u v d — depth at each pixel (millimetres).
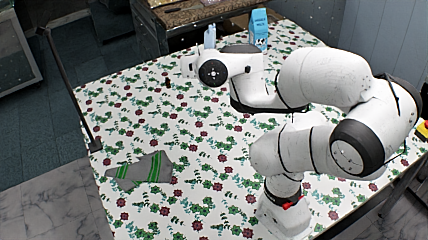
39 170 2121
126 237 983
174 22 1837
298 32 1897
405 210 1758
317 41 1815
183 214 1045
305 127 790
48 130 2425
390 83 499
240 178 1145
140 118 1396
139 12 2344
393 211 1765
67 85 1036
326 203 1045
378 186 1075
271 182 901
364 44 2505
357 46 2589
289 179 864
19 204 1900
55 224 1800
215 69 729
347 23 2588
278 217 943
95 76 2939
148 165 1194
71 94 1065
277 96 660
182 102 1462
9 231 1741
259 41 1659
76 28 3751
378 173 552
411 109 482
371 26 2357
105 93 1539
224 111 1406
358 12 2422
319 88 529
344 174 597
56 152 2247
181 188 1123
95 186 2019
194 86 1544
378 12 2233
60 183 2037
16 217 1823
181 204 1074
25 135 2391
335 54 518
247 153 1228
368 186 1080
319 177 1127
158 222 1024
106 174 1170
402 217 1726
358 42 2560
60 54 3305
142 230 1003
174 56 1748
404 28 2067
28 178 2066
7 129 2453
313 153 663
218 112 1403
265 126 1329
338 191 1076
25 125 2481
